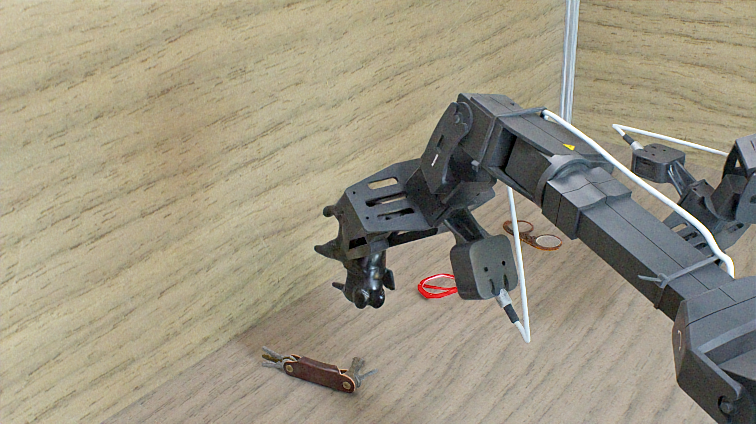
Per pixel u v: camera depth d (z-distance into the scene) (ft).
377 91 4.294
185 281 3.643
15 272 2.998
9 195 2.899
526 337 2.234
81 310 3.264
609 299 4.153
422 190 2.361
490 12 4.892
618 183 1.884
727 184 2.904
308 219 4.156
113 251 3.306
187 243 3.592
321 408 3.527
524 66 5.361
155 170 3.355
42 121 2.919
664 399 3.495
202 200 3.591
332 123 4.097
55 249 3.100
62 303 3.188
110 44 3.042
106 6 2.986
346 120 4.171
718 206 2.938
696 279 1.635
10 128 2.834
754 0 4.843
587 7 5.536
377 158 4.448
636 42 5.410
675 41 5.241
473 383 3.634
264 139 3.774
